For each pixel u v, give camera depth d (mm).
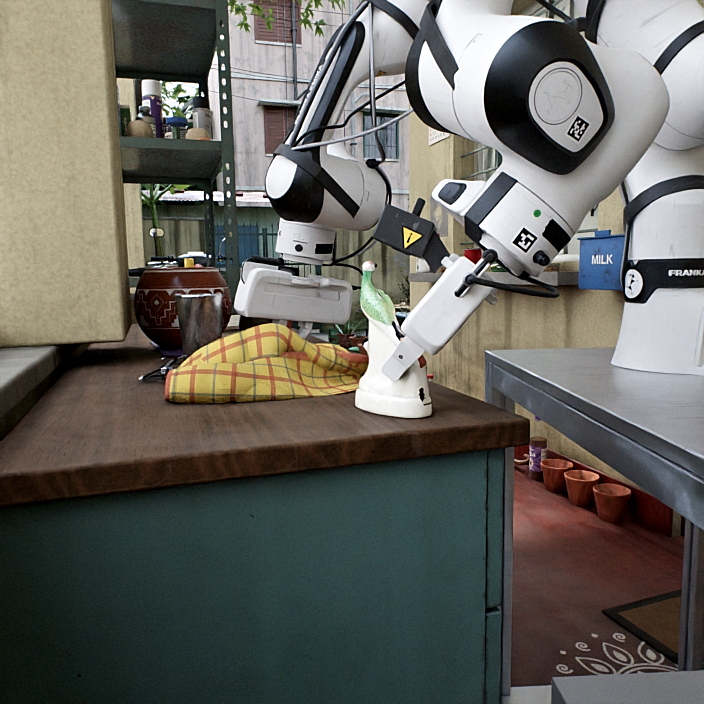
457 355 3353
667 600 1600
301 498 495
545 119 437
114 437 497
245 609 492
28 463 432
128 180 2289
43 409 607
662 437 479
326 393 660
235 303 921
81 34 821
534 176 490
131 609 464
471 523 547
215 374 625
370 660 532
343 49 760
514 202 497
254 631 496
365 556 519
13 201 819
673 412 557
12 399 574
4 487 414
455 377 3390
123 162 2010
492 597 566
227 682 494
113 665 465
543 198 491
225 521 478
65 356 914
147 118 1783
